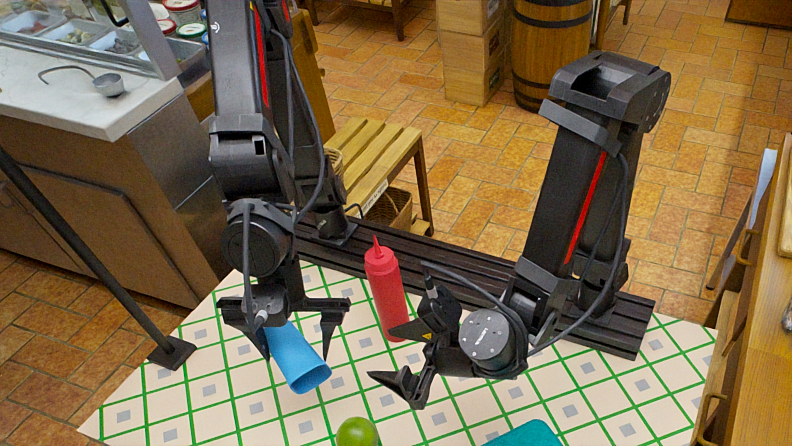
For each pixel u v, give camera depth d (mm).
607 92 521
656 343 896
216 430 809
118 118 1327
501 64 3047
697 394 839
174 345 884
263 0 607
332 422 815
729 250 2050
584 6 2558
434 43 3448
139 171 1466
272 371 869
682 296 2216
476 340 566
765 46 3398
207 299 957
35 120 1374
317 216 929
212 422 817
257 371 869
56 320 2166
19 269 2329
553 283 582
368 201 1835
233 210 551
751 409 835
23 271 2322
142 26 1316
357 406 831
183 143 1517
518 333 581
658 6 3727
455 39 2775
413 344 898
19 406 1940
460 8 2640
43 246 2049
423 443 794
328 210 925
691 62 3290
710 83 3152
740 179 2645
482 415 820
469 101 3025
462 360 635
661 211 2515
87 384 1991
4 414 1922
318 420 817
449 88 3008
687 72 3224
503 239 2415
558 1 2493
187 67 1511
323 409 828
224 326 922
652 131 2881
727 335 1497
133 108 1354
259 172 553
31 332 2134
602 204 650
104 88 1340
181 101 1470
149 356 872
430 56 3353
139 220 1652
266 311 580
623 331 858
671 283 2257
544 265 582
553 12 2529
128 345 2092
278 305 585
